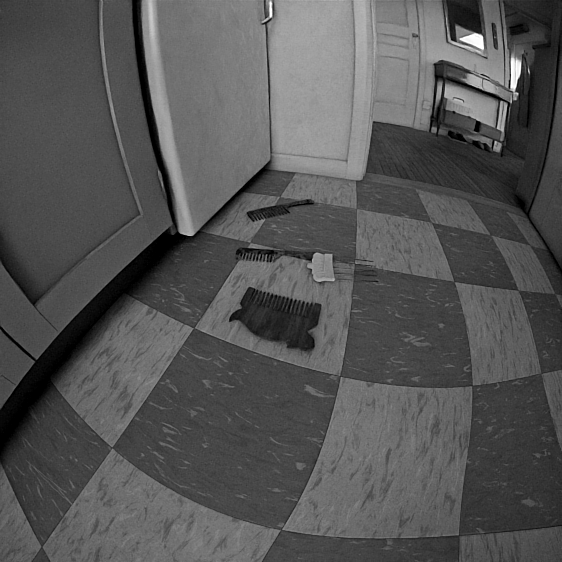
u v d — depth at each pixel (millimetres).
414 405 198
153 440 189
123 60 246
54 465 88
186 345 324
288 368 286
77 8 141
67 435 151
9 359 130
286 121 820
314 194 735
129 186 331
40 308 194
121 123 281
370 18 482
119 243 321
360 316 347
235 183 632
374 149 1204
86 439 159
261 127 737
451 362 233
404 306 348
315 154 849
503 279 329
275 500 121
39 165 186
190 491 129
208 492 131
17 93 128
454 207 622
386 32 1569
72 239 247
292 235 556
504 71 1015
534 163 498
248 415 230
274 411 234
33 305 184
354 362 280
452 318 300
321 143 815
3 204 147
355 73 613
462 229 515
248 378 277
